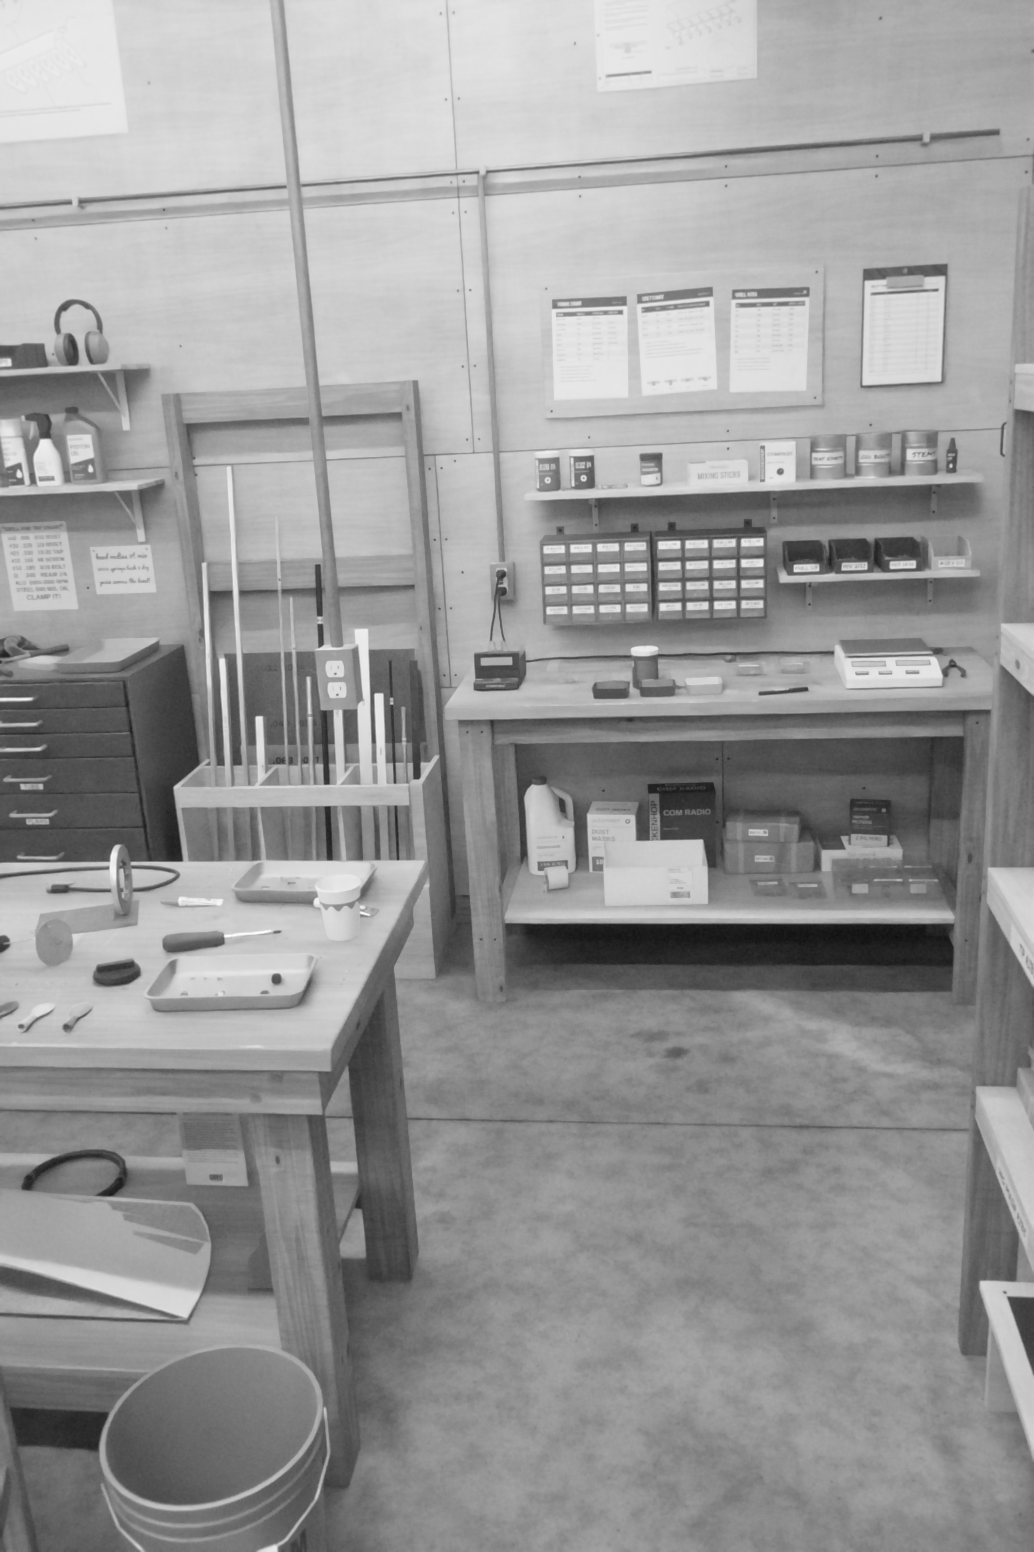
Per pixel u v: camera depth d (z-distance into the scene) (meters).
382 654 4.177
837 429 3.844
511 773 4.171
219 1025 1.985
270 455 4.066
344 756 4.103
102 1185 2.720
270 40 3.719
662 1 3.571
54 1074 2.003
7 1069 2.011
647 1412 2.348
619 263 3.783
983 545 3.891
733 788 4.203
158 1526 1.758
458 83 3.695
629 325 3.819
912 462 3.708
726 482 3.805
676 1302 2.616
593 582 3.911
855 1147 3.089
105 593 4.262
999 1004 2.224
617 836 4.105
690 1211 2.892
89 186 3.896
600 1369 2.454
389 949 2.274
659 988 3.919
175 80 3.781
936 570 3.737
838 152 3.630
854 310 3.744
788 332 3.772
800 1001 3.794
